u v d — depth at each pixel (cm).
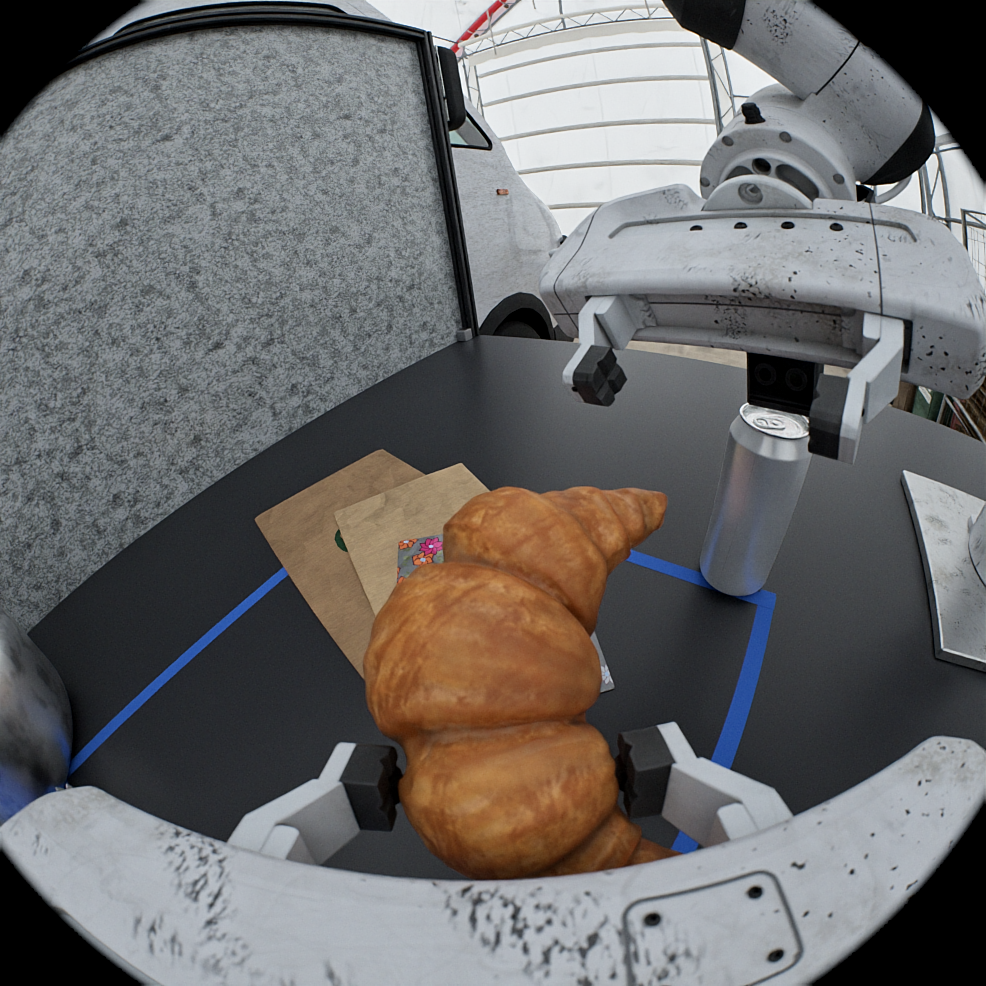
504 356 88.4
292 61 43.5
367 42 51.5
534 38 472.9
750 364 19.4
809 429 9.0
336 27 44.3
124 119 28.2
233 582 42.3
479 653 8.6
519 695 8.2
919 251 6.9
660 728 8.8
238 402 62.5
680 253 13.9
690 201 14.9
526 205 163.3
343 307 74.0
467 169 126.3
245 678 32.0
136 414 48.5
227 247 52.0
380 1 366.4
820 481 41.8
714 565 31.7
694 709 25.1
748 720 23.3
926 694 18.2
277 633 36.0
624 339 17.0
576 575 10.5
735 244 12.3
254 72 39.9
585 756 7.9
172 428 54.0
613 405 63.5
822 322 10.7
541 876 6.9
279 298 62.8
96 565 46.9
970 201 86.8
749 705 24.1
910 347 8.1
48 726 20.6
